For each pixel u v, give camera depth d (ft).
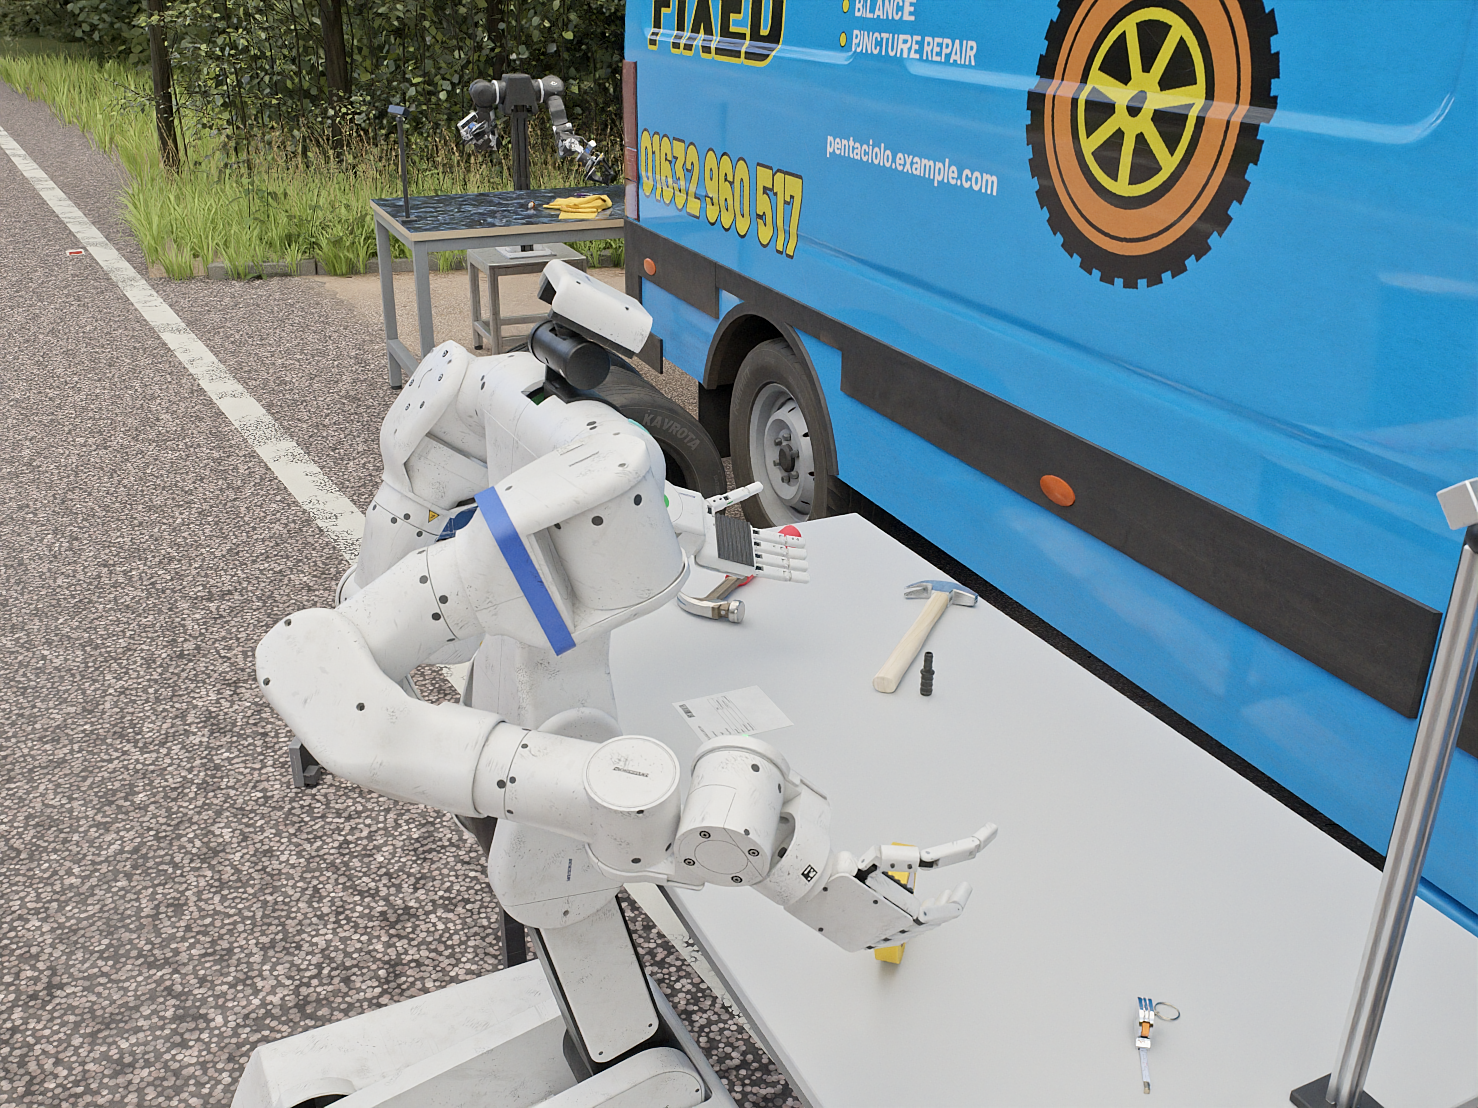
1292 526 6.852
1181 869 4.795
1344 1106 3.703
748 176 12.167
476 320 20.622
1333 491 6.571
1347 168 6.204
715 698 5.880
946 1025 4.075
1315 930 4.491
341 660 3.546
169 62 30.870
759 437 13.467
